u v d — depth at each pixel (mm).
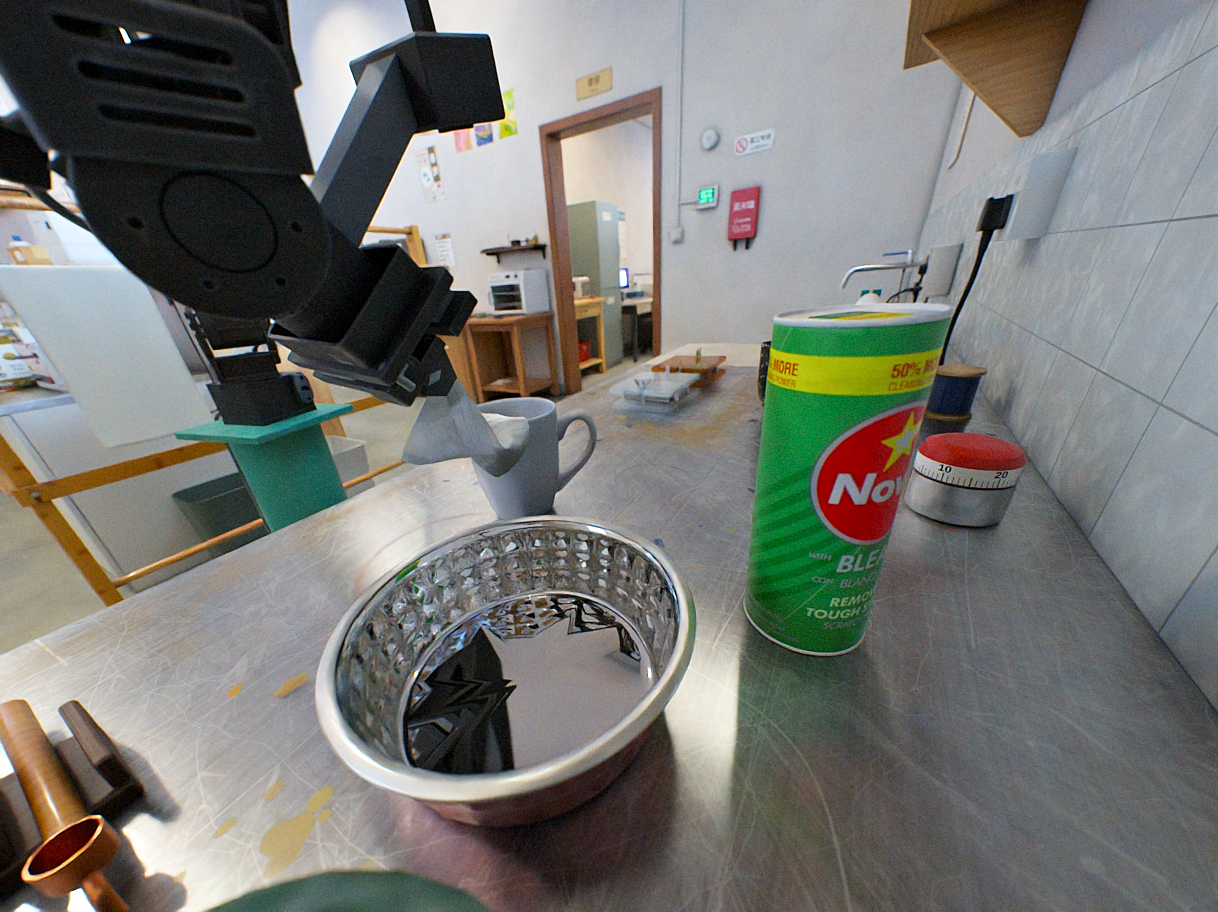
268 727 226
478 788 136
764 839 167
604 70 3044
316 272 153
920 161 2447
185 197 126
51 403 1544
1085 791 177
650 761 195
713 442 541
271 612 309
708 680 230
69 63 101
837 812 173
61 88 102
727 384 802
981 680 221
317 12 4064
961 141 1650
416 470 531
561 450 556
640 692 223
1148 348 296
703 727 207
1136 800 174
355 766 146
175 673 265
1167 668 223
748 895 153
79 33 128
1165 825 167
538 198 3666
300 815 187
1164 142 337
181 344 1944
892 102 2414
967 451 324
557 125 3341
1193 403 249
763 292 3081
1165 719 201
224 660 271
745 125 2767
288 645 278
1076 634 243
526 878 161
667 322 3521
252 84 118
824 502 200
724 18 2628
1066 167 508
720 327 3325
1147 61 395
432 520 412
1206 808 171
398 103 215
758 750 196
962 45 690
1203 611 217
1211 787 177
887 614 264
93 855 160
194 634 295
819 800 177
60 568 2037
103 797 191
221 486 1954
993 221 569
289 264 148
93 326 1118
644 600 251
